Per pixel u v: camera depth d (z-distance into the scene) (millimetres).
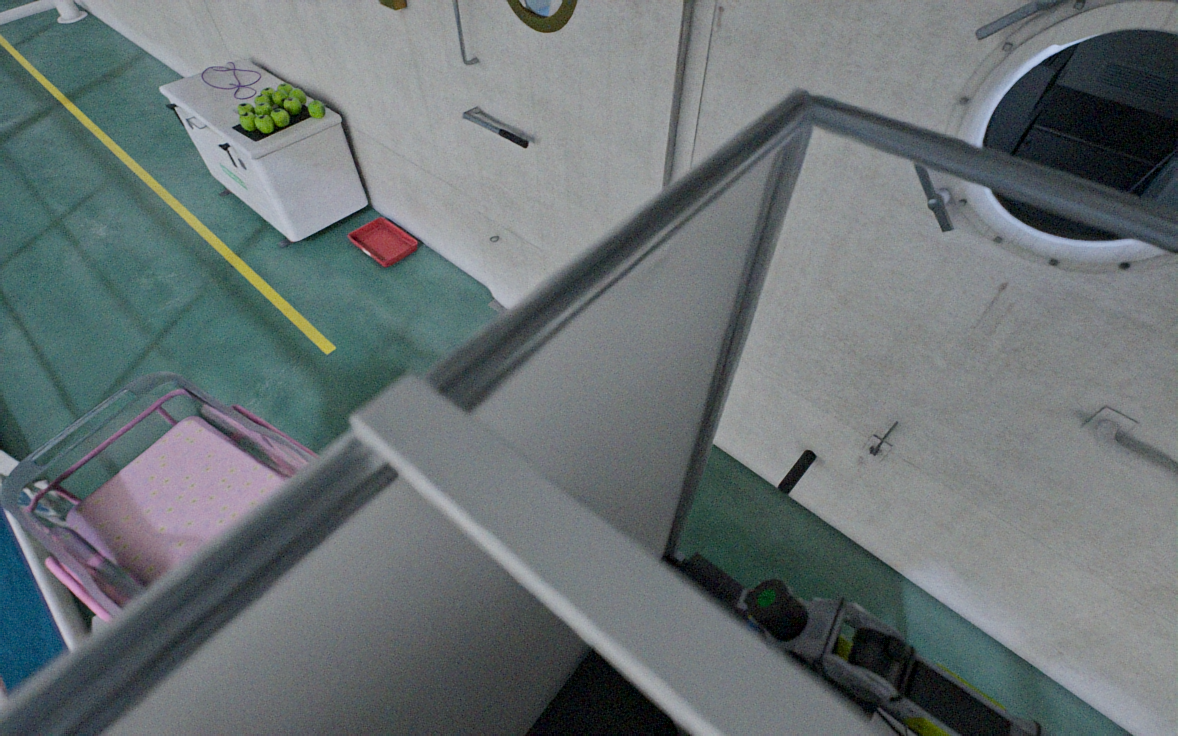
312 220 3044
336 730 411
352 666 380
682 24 1315
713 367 742
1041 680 1768
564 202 1986
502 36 1715
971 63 1012
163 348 2664
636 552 215
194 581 224
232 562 234
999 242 1142
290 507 245
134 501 1425
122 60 4678
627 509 771
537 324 312
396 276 2970
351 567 318
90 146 3818
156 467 1487
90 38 4978
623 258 346
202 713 281
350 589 329
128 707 212
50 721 194
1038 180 401
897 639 665
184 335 2715
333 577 310
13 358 2630
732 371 750
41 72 4557
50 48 4857
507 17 1655
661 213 379
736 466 2254
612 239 358
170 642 212
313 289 2912
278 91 2825
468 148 2200
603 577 209
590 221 1949
